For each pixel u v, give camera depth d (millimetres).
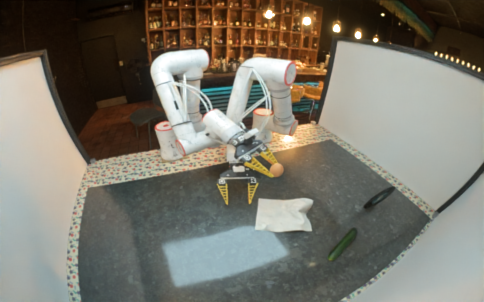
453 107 472
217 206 706
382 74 785
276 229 612
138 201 690
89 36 2525
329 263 469
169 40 3396
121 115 3345
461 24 1560
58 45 1741
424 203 648
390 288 239
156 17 2867
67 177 624
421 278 177
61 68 1993
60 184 550
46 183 454
